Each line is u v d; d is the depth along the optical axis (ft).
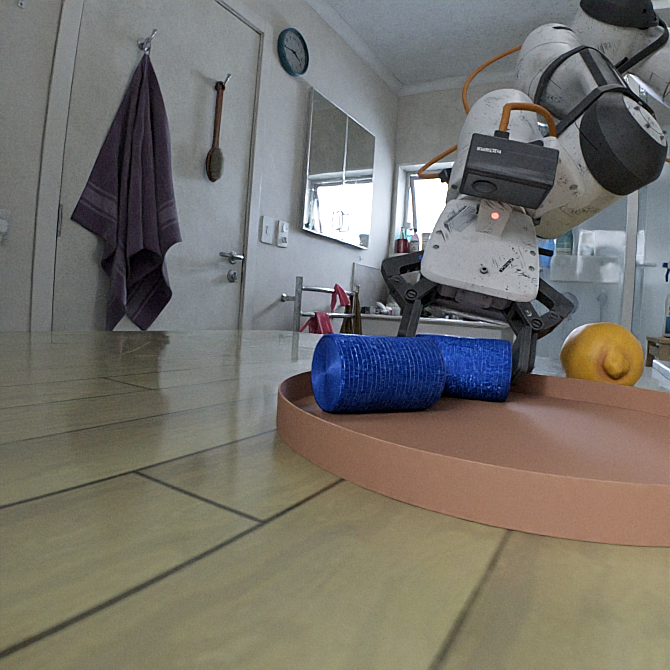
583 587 0.361
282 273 7.345
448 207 1.416
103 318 4.770
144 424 0.785
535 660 0.275
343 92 8.479
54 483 0.503
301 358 1.984
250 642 0.284
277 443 0.737
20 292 3.997
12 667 0.235
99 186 4.564
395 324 8.943
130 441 0.685
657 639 0.289
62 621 0.281
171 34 5.122
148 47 4.732
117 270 4.530
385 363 0.934
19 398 0.883
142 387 1.106
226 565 0.375
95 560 0.360
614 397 1.218
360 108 9.077
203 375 1.355
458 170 1.490
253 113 6.479
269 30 6.500
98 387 1.062
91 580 0.332
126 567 0.356
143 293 5.162
